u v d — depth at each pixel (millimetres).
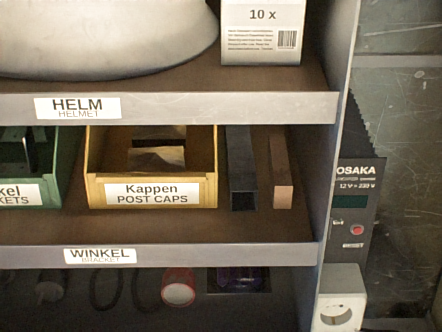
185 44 587
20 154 749
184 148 760
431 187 1027
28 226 652
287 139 788
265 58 580
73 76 554
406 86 902
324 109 514
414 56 865
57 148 654
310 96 507
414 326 1176
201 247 604
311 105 512
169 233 644
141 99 505
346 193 734
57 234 642
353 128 755
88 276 824
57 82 557
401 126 947
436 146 973
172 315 771
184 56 584
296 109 514
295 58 580
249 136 739
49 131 776
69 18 540
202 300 791
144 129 758
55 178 647
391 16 824
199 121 519
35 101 504
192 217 665
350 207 746
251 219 663
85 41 550
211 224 656
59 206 669
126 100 505
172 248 604
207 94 504
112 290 804
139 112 512
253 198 688
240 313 774
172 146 736
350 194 735
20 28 557
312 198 642
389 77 892
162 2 559
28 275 824
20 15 550
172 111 512
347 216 756
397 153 980
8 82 556
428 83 899
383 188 1026
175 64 579
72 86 551
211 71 575
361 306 769
